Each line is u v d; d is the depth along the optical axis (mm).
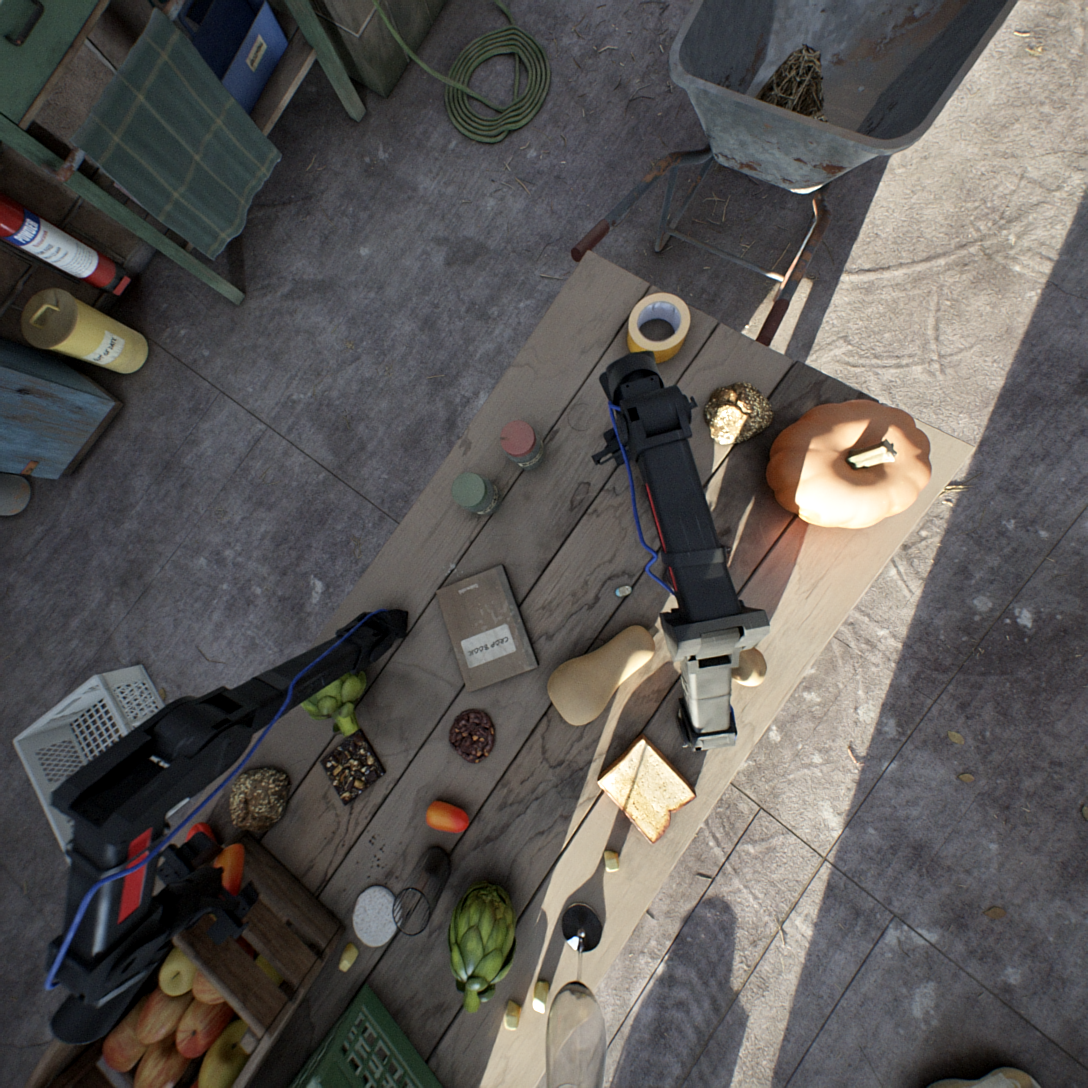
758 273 1569
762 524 743
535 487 818
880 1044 1285
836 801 1355
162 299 1995
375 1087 682
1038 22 1511
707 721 563
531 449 725
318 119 1959
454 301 1762
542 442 773
